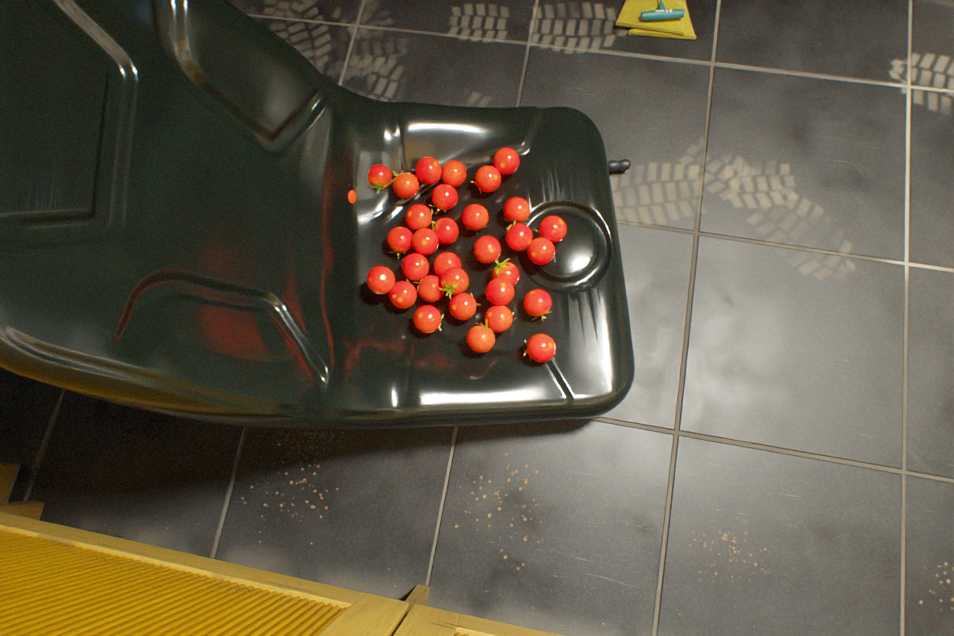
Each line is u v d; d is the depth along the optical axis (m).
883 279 0.799
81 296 0.396
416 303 0.718
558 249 0.715
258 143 0.611
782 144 0.857
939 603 0.700
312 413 0.567
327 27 0.960
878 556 0.717
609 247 0.728
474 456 0.778
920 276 0.797
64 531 0.589
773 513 0.736
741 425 0.765
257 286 0.568
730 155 0.858
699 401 0.776
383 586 0.746
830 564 0.718
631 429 0.773
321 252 0.658
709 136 0.867
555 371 0.682
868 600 0.706
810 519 0.732
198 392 0.455
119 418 0.822
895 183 0.831
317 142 0.660
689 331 0.800
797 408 0.765
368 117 0.715
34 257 0.379
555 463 0.769
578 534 0.746
